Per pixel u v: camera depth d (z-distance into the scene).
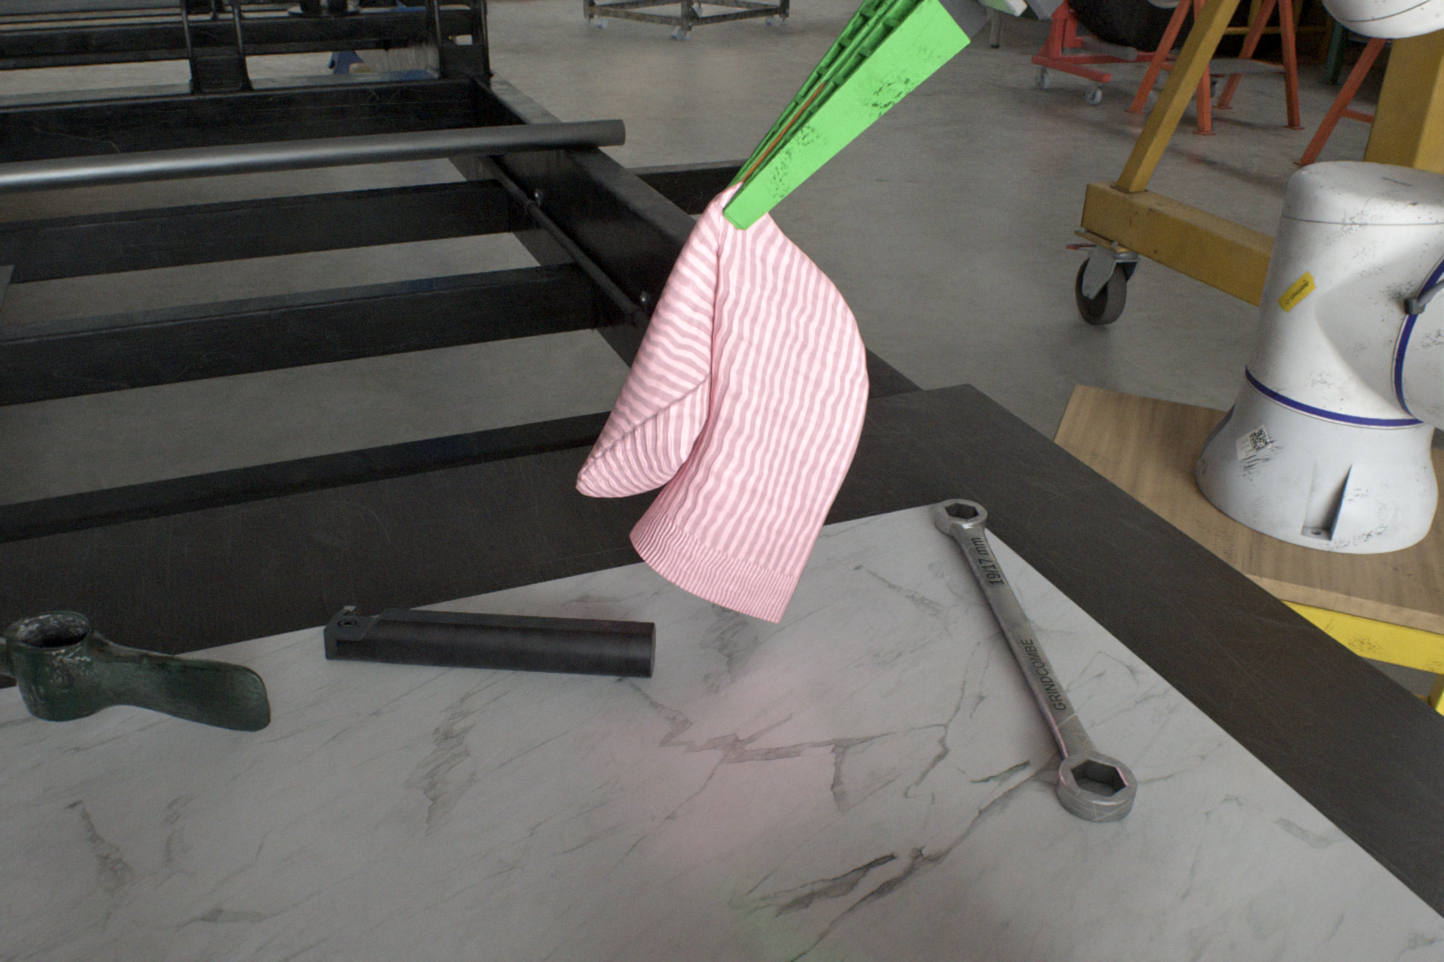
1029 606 0.610
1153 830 0.471
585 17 6.525
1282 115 4.891
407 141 1.422
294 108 1.851
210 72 1.786
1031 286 2.844
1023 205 3.490
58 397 1.291
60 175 1.289
